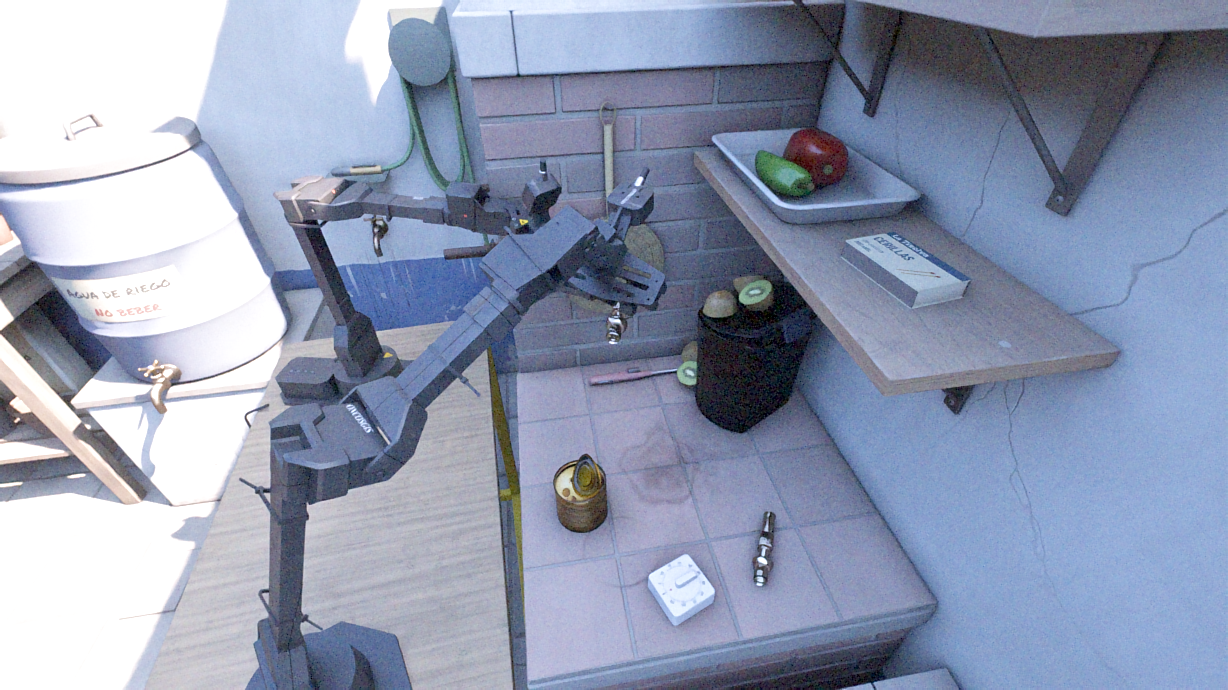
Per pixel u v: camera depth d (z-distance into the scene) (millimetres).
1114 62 445
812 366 1023
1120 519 484
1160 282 431
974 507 656
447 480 954
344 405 529
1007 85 416
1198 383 413
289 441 484
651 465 930
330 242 1940
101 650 1526
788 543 810
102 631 1567
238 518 897
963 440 661
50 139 1327
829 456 941
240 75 1582
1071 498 529
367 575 815
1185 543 435
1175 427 432
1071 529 533
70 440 1697
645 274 1015
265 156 1729
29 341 1793
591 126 843
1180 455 431
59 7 1422
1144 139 430
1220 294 393
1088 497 511
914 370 444
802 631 720
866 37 754
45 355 1837
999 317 501
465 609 773
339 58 1598
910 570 775
